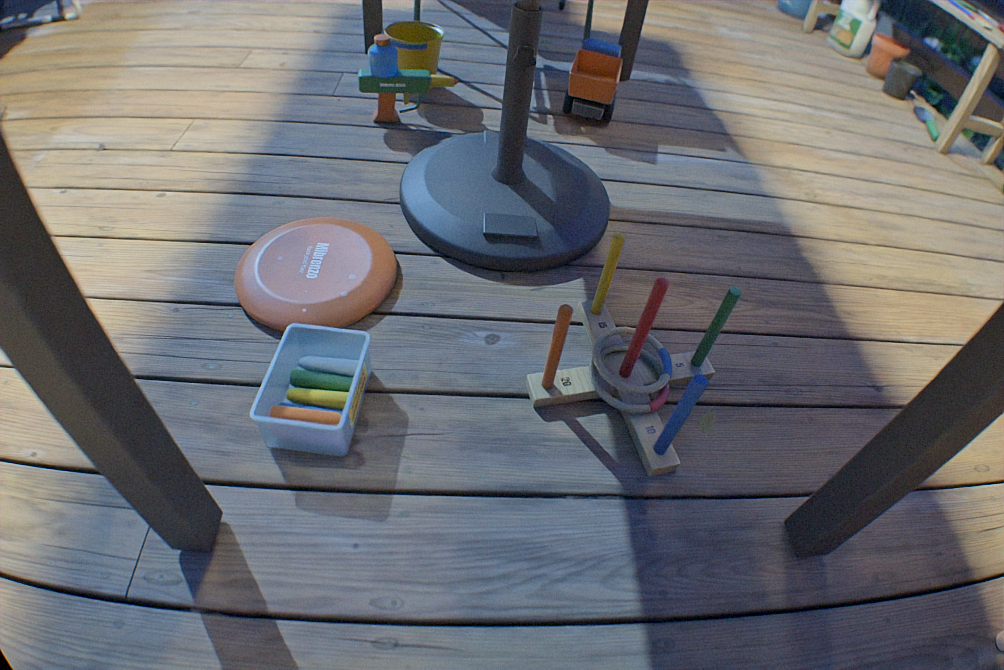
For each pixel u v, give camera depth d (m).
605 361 0.787
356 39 1.574
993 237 1.257
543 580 0.584
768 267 1.026
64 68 1.321
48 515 0.549
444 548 0.596
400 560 0.581
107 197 0.948
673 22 2.075
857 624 0.575
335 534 0.591
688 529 0.643
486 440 0.698
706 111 1.498
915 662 0.544
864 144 1.514
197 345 0.744
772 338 0.889
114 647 0.473
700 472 0.700
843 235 1.144
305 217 0.967
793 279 1.012
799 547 0.614
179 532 0.507
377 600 0.549
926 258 1.131
